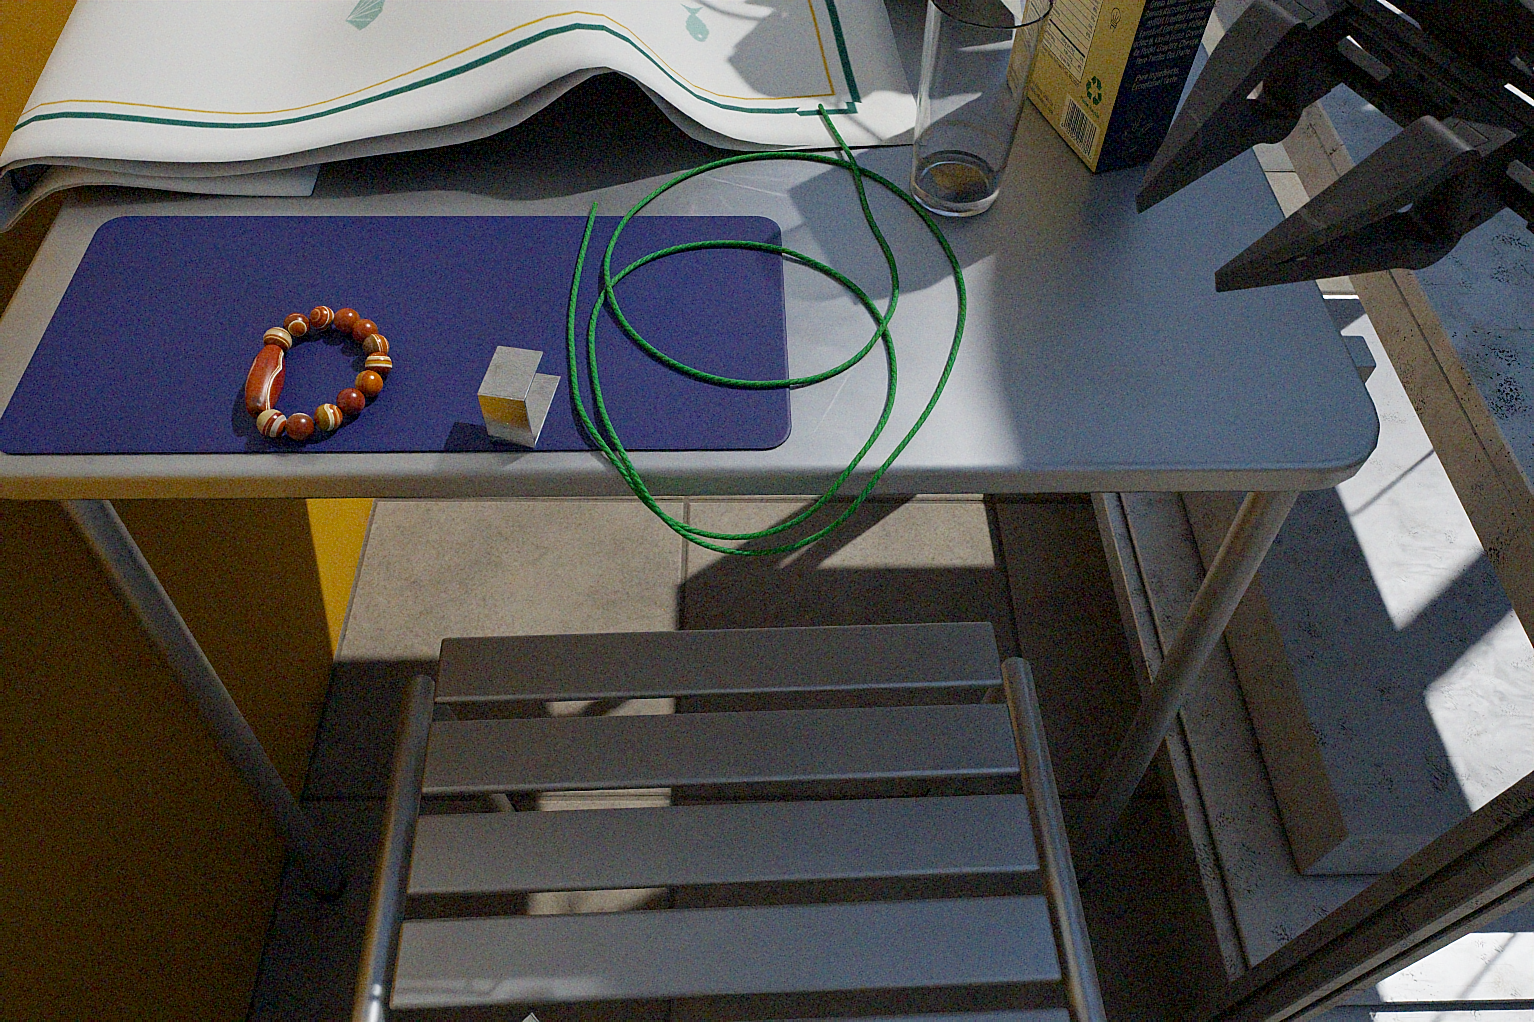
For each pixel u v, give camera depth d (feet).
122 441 1.709
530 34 2.058
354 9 2.277
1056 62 2.165
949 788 3.576
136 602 2.407
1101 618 4.393
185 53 2.220
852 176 2.143
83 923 2.599
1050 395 1.811
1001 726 2.498
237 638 3.399
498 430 1.694
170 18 2.274
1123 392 1.818
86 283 1.917
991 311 1.926
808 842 2.330
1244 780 3.477
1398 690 3.304
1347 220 1.166
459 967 2.167
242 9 2.348
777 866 2.298
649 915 2.234
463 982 2.151
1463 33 1.224
